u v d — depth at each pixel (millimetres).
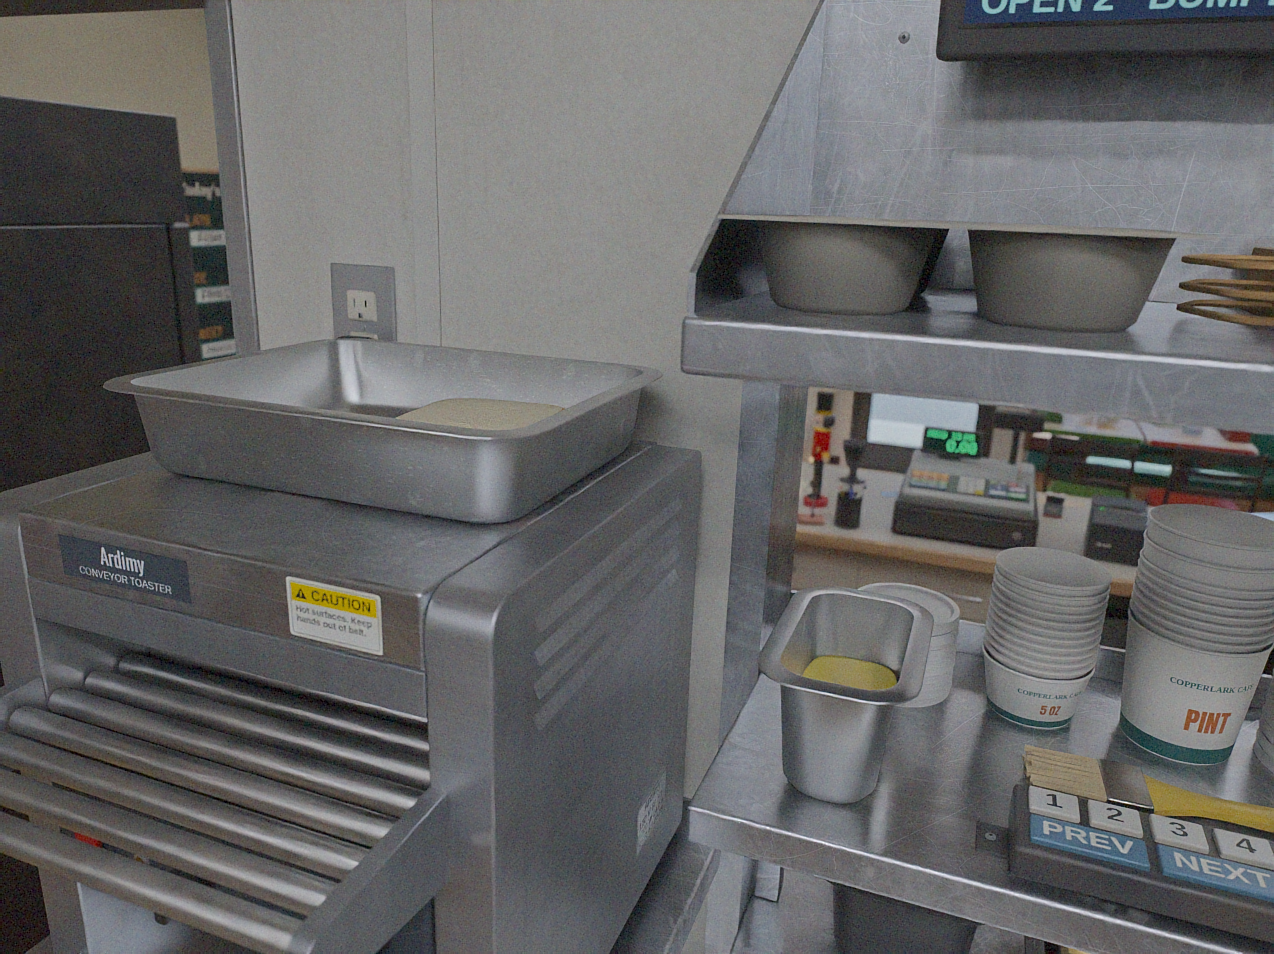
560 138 756
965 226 429
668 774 795
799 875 967
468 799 487
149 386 637
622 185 747
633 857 731
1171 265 621
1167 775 681
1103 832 567
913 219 672
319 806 496
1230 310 589
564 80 742
